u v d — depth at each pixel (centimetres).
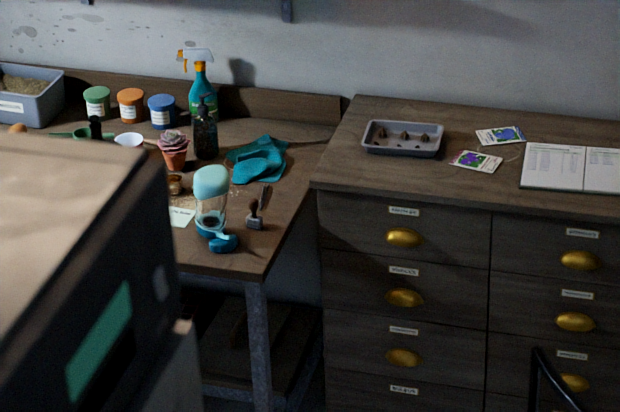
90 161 167.6
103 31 385.7
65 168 166.3
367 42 364.0
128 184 164.5
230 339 388.6
